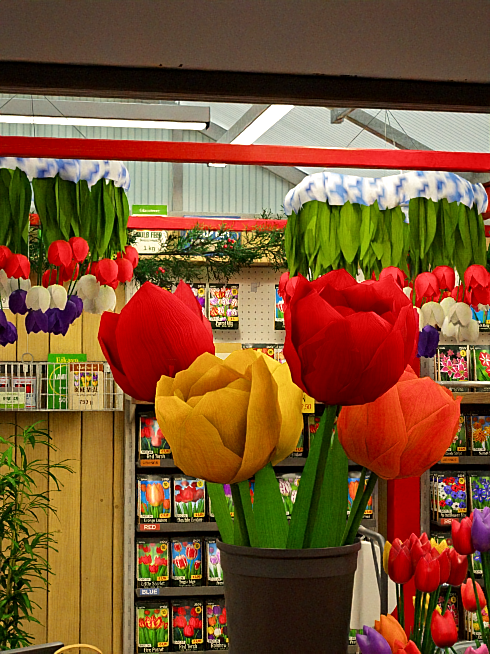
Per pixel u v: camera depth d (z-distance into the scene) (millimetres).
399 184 3286
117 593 4873
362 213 3330
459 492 4996
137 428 4882
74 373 4691
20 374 4832
